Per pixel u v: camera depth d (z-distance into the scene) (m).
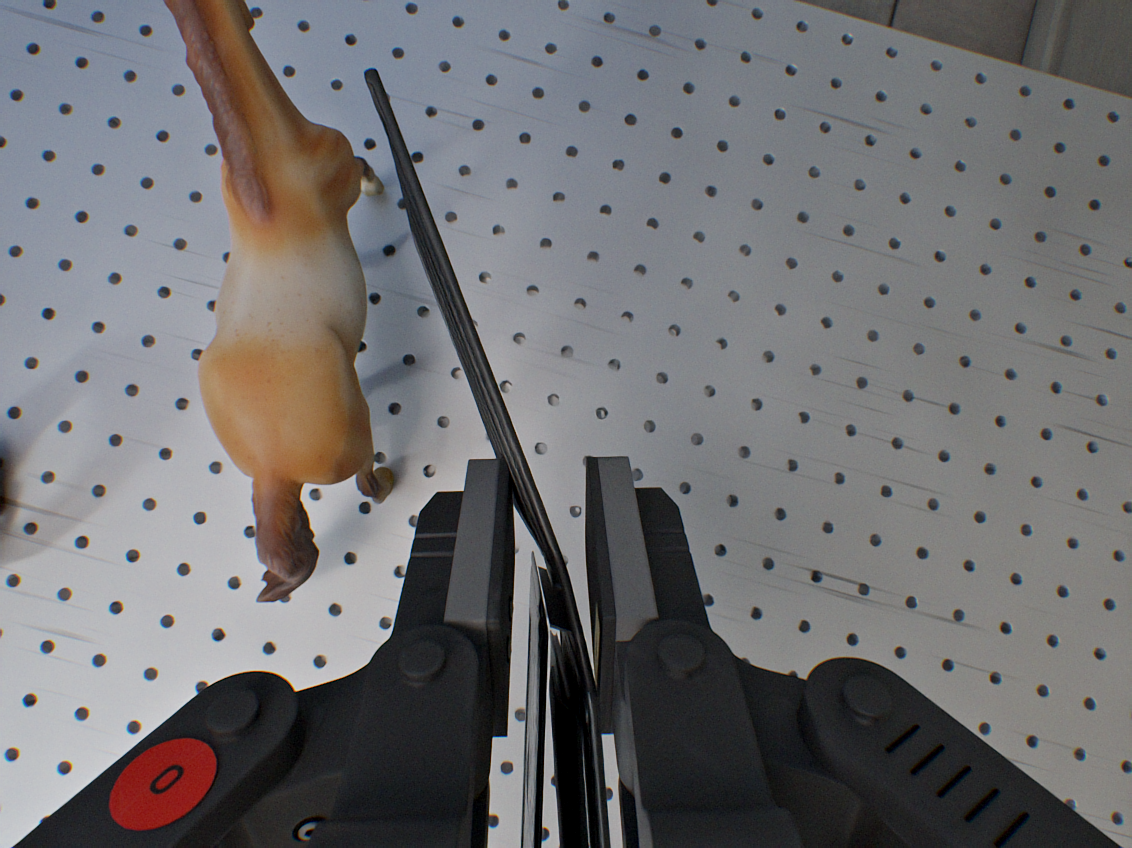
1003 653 0.362
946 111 0.384
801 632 0.358
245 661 0.344
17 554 0.343
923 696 0.075
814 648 0.358
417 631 0.083
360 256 0.363
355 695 0.081
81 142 0.361
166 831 0.063
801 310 0.371
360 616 0.349
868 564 0.362
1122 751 0.361
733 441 0.364
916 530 0.365
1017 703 0.360
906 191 0.379
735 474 0.363
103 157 0.361
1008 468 0.370
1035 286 0.378
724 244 0.372
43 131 0.360
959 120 0.384
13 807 0.334
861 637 0.359
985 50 1.249
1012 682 0.361
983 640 0.362
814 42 0.383
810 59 0.382
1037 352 0.375
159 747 0.070
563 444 0.360
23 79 0.362
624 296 0.367
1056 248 0.380
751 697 0.081
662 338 0.367
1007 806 0.065
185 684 0.342
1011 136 0.391
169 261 0.358
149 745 0.070
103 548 0.346
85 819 0.064
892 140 0.381
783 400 0.367
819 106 0.381
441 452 0.357
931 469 0.368
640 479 0.362
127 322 0.355
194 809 0.065
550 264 0.367
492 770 0.346
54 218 0.357
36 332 0.352
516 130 0.372
